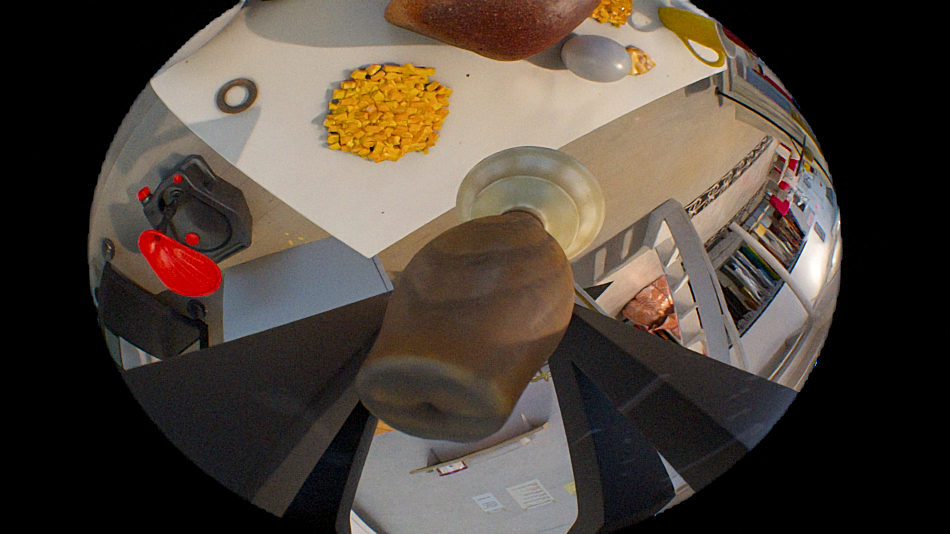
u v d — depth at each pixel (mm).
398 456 1643
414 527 1135
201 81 121
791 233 5079
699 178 2345
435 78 217
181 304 999
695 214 3039
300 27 131
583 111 308
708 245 5033
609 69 205
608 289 3428
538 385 1724
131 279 734
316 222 279
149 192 524
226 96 147
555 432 1490
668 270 2506
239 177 800
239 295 916
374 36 165
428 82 212
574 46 196
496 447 1328
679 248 2052
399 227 333
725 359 1427
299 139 209
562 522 947
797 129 850
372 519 1224
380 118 217
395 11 115
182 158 626
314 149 223
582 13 105
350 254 1088
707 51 271
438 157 284
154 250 472
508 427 1603
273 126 189
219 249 785
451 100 240
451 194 329
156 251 478
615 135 1409
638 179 1842
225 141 175
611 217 2066
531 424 1573
